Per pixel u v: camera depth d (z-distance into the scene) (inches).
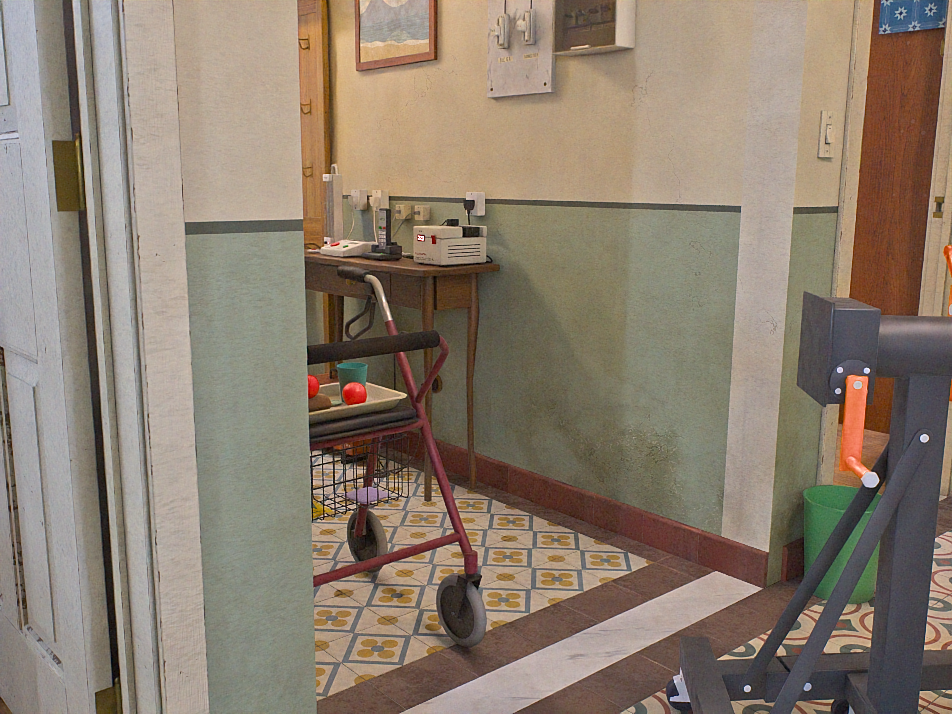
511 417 126.53
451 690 78.27
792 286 93.16
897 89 132.98
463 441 135.18
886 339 59.46
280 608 58.85
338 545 109.20
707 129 97.49
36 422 59.99
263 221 54.09
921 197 132.22
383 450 147.71
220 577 55.71
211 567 55.22
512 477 126.96
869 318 58.14
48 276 53.79
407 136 136.70
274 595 58.41
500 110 121.02
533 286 120.22
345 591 96.99
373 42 139.44
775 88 91.04
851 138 95.02
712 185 97.84
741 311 96.97
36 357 57.52
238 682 57.63
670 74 100.21
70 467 55.10
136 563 53.79
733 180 95.85
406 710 75.27
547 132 115.09
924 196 131.89
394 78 137.43
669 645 86.13
